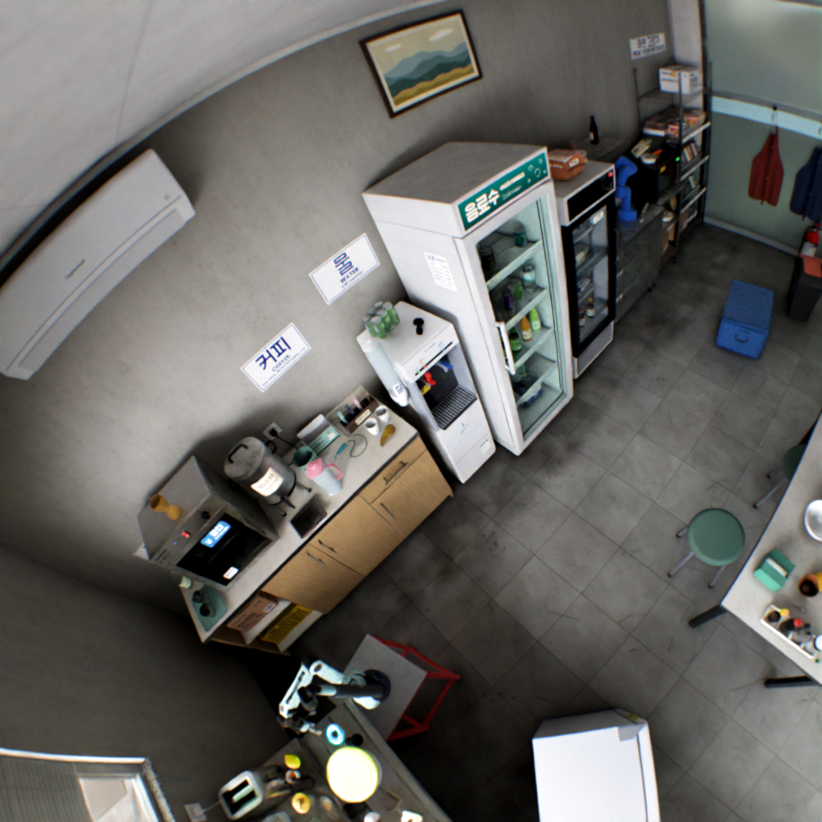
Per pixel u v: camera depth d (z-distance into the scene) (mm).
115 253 1084
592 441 2839
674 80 2259
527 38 1661
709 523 1850
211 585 1964
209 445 2012
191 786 1357
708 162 2984
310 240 1764
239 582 2106
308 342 2089
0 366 965
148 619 2110
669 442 2626
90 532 1738
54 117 261
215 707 1988
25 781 733
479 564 2661
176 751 1470
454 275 1744
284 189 1535
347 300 2097
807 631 1145
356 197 1772
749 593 1389
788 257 3056
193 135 1156
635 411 2838
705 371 2793
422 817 1279
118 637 1756
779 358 2603
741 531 1763
